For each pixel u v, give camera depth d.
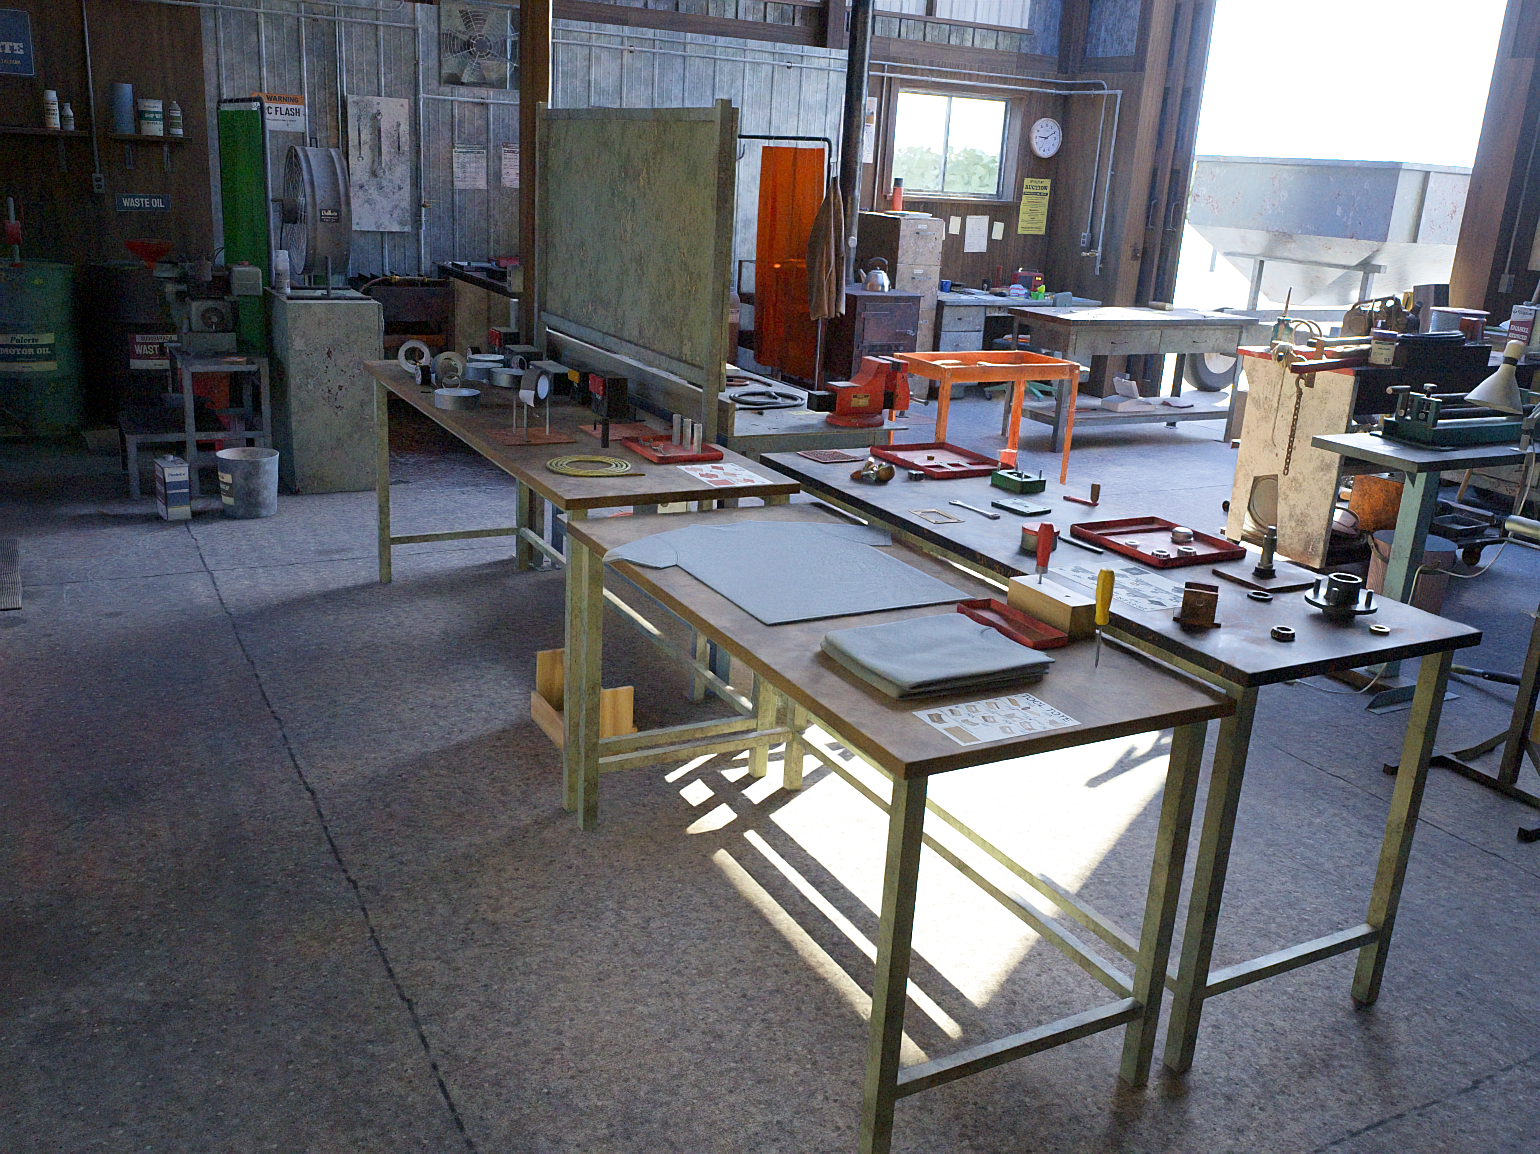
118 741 3.727
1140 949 2.508
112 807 3.367
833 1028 2.680
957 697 2.269
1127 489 7.548
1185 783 2.379
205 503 6.127
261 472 5.887
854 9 8.847
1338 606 2.628
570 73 8.768
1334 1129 2.479
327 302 6.209
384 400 4.985
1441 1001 2.897
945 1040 2.664
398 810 3.441
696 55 9.090
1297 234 9.983
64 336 7.332
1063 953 2.715
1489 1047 2.749
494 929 2.946
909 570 2.953
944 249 10.555
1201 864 2.502
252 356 6.214
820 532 3.214
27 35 7.303
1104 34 10.543
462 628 4.755
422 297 8.055
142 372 7.509
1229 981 2.614
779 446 4.132
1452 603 5.780
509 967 2.813
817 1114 2.435
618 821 3.454
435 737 3.874
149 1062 2.462
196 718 3.902
